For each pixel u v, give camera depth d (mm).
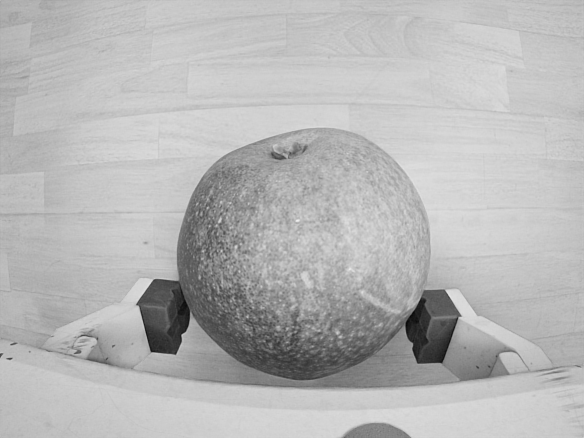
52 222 146
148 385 52
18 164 146
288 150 89
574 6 128
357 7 134
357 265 68
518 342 72
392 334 83
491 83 133
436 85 134
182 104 140
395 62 135
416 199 79
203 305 78
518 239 135
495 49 132
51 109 144
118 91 141
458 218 136
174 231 143
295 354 73
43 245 147
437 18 133
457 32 132
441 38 133
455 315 86
